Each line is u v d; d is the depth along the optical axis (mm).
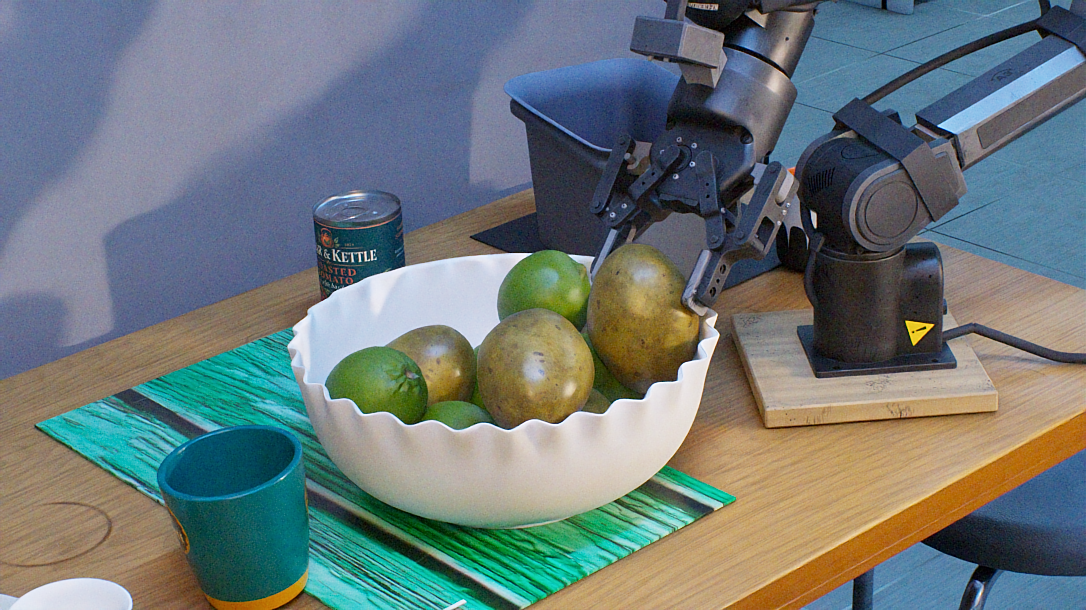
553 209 1797
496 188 1989
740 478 1469
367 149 1877
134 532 1444
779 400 1533
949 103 1553
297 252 1858
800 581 1372
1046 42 1571
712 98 1425
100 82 1686
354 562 1389
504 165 1988
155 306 1776
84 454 1543
